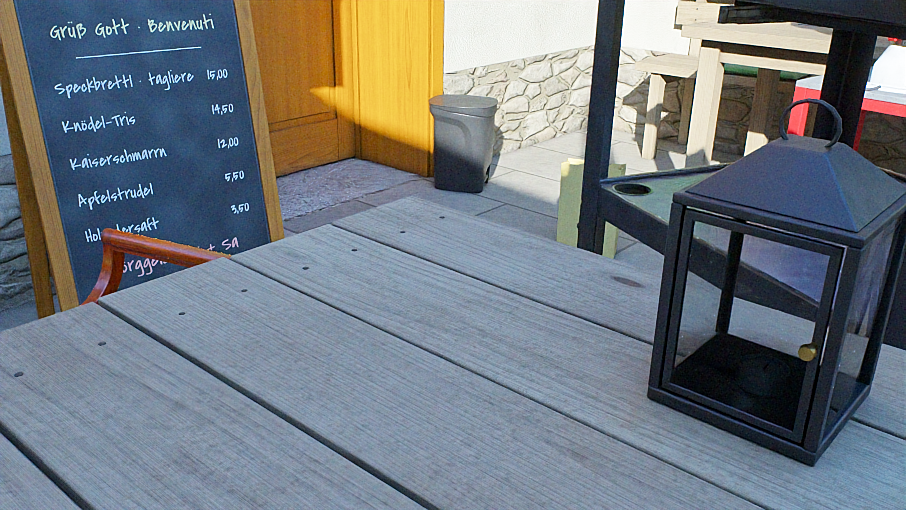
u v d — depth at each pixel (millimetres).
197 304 792
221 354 705
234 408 631
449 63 3571
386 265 889
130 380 665
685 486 555
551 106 4245
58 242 1844
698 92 2932
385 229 988
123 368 682
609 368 697
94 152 1869
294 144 3628
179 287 827
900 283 869
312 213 3201
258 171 2106
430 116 3559
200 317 768
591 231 1416
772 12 1384
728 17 1352
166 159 1965
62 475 556
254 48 2049
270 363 693
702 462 581
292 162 3647
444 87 3579
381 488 547
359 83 3779
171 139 1966
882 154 3665
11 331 737
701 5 3969
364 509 528
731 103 4052
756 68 3560
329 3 3582
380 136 3784
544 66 4103
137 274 1962
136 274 1960
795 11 1345
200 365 697
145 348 713
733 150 4112
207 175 2029
